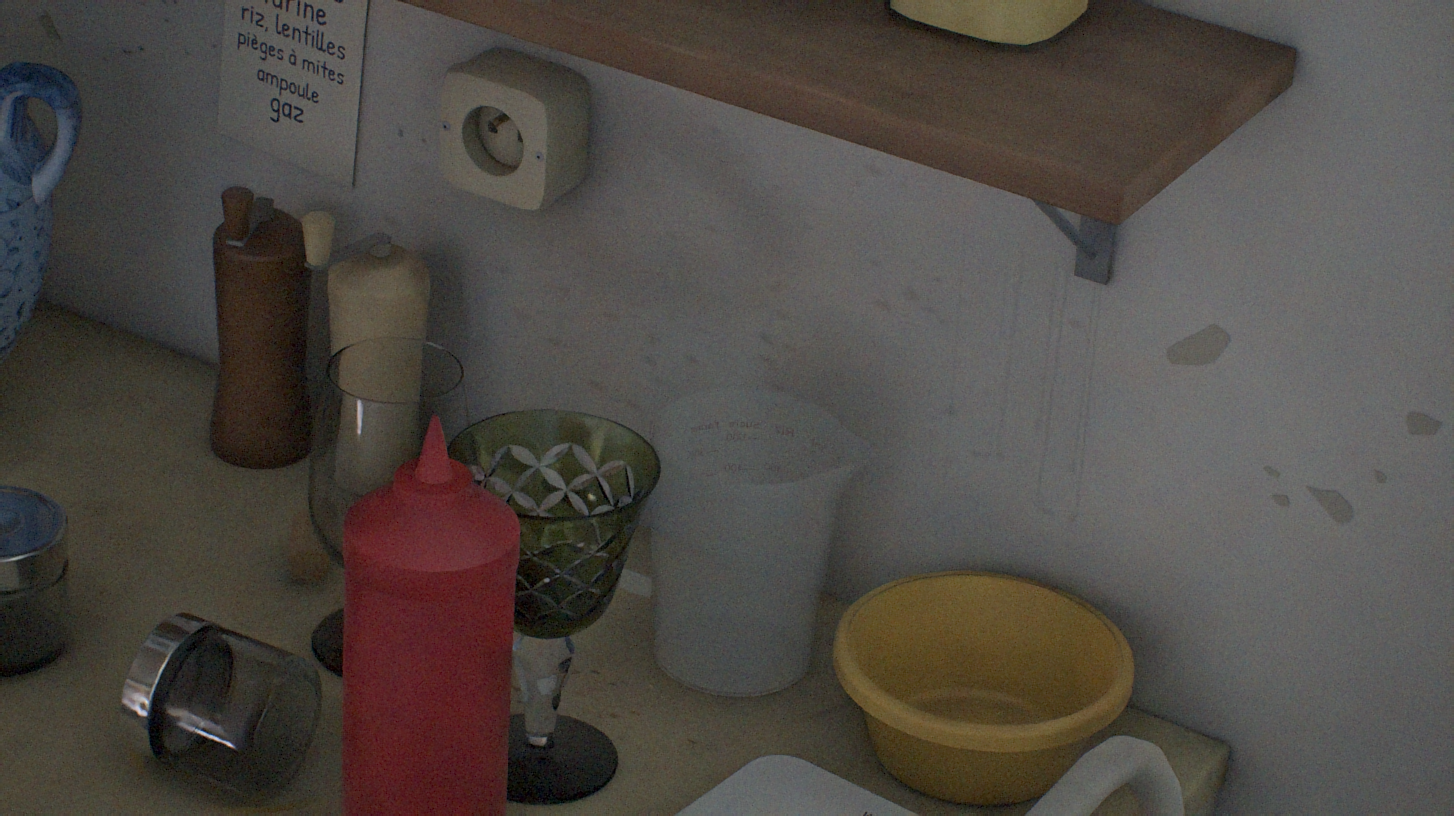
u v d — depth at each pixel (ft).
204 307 7.245
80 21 7.121
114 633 6.438
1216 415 6.139
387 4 6.711
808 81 5.556
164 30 7.017
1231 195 5.962
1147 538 6.306
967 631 6.408
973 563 6.518
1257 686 6.307
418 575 5.540
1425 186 5.775
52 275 7.431
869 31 5.729
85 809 5.992
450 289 6.898
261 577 6.624
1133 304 6.139
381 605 5.589
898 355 6.427
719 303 6.585
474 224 6.806
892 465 6.526
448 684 5.642
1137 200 5.382
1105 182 5.333
